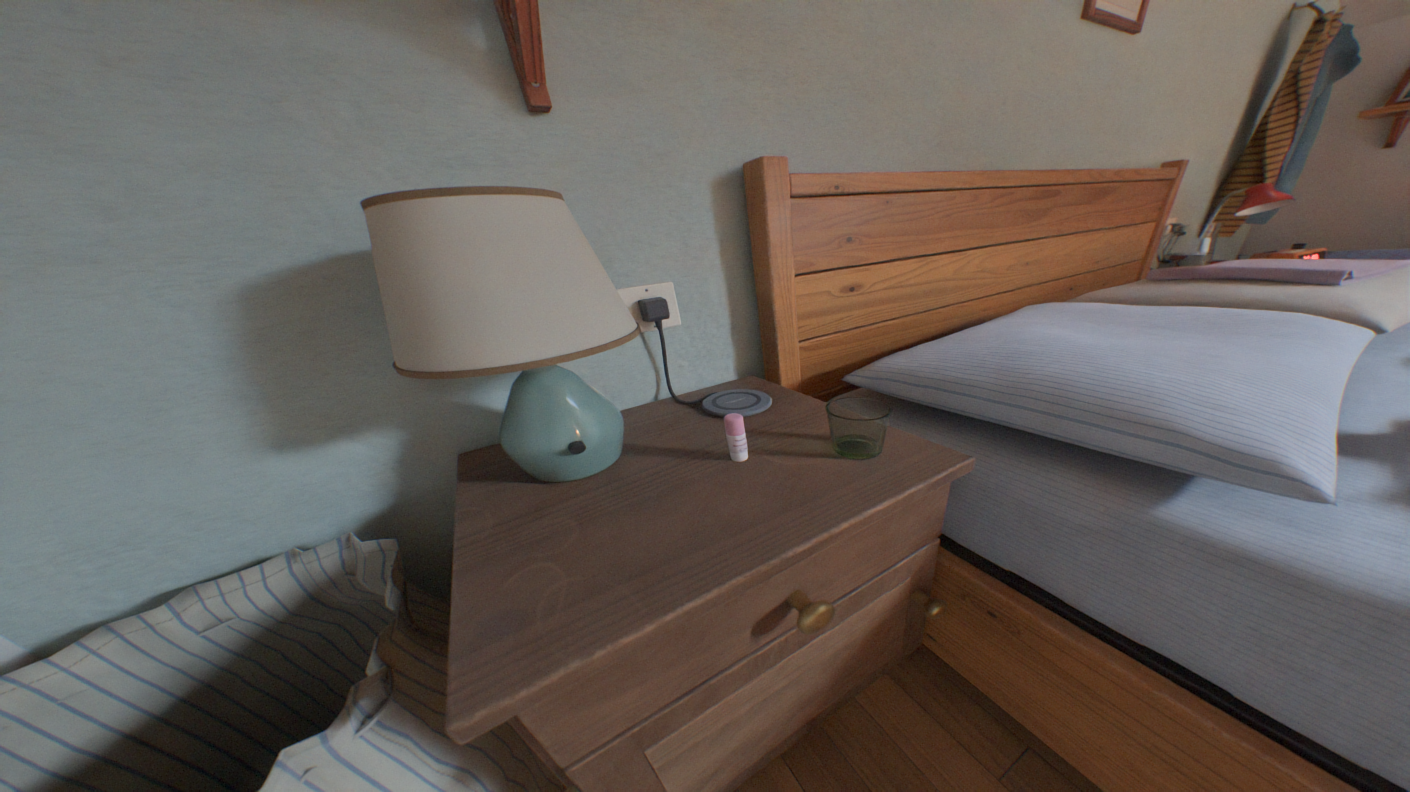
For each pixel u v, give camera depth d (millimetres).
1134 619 374
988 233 805
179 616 374
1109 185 970
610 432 405
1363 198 1571
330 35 340
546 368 386
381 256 281
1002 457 451
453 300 274
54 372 334
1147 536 345
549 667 224
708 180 541
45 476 352
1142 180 1037
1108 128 965
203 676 408
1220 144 1321
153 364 359
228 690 428
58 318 325
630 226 514
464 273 272
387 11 350
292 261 378
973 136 754
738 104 524
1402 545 291
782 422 494
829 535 305
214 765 429
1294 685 297
